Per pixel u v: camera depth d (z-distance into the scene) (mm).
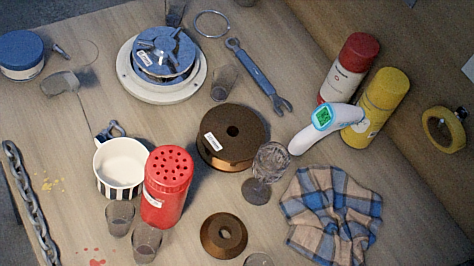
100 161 1054
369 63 1106
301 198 1106
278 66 1300
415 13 1057
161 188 899
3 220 1816
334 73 1159
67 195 1042
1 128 1102
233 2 1399
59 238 994
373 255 1064
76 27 1277
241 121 1136
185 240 1026
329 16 1284
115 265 981
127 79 1199
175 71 1169
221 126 1122
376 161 1188
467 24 962
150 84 1180
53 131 1115
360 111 1099
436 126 1088
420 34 1061
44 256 963
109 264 981
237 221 1045
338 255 1035
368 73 1226
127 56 1213
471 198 1074
